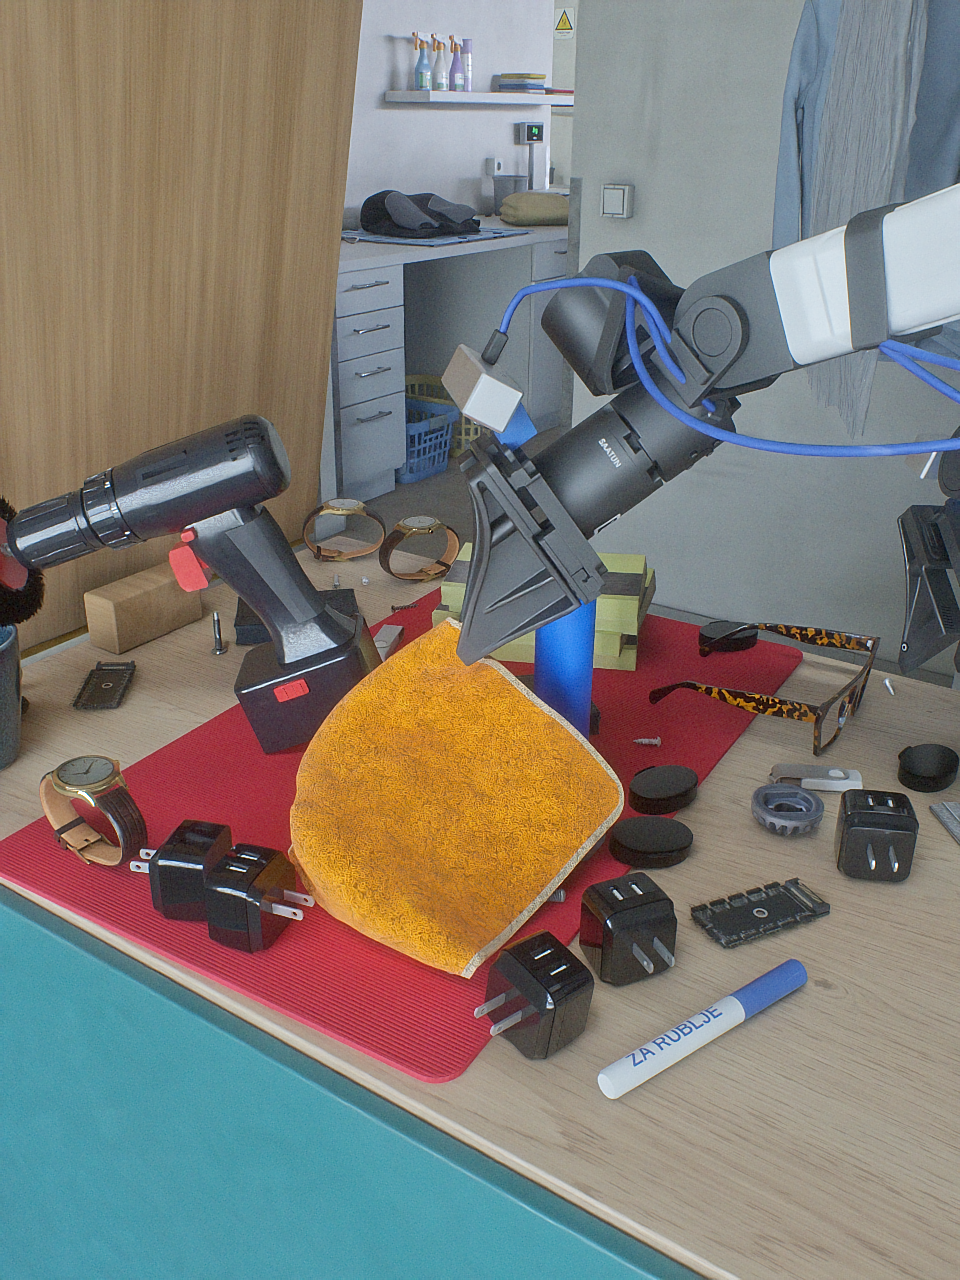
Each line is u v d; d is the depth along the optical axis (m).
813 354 0.551
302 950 0.637
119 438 0.992
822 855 0.730
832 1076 0.561
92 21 0.815
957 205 0.491
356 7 1.020
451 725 0.710
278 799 0.778
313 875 0.626
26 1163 0.801
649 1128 0.532
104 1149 0.722
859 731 0.878
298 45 0.982
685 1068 0.565
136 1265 0.754
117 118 0.864
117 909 0.669
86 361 0.930
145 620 1.005
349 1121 0.555
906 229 0.509
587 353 0.649
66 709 0.901
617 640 0.943
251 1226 0.647
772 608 3.100
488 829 0.673
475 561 0.675
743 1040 0.583
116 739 0.858
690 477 3.106
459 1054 0.568
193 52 0.896
